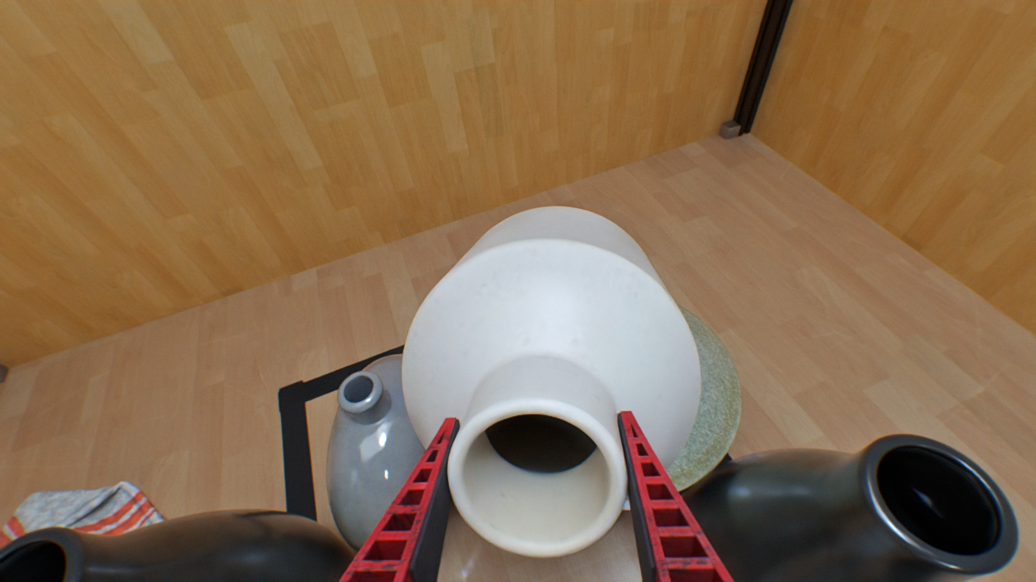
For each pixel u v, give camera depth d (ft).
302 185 2.358
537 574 1.642
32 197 1.943
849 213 2.652
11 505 1.966
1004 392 1.917
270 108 2.052
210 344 2.434
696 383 0.648
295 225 2.500
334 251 2.714
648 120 2.929
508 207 2.941
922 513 0.945
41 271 2.165
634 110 2.832
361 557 0.381
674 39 2.591
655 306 0.615
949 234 2.259
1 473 2.064
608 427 0.465
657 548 0.364
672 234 2.664
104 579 0.812
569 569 1.643
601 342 0.576
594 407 0.477
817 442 1.852
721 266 2.480
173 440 2.097
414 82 2.212
